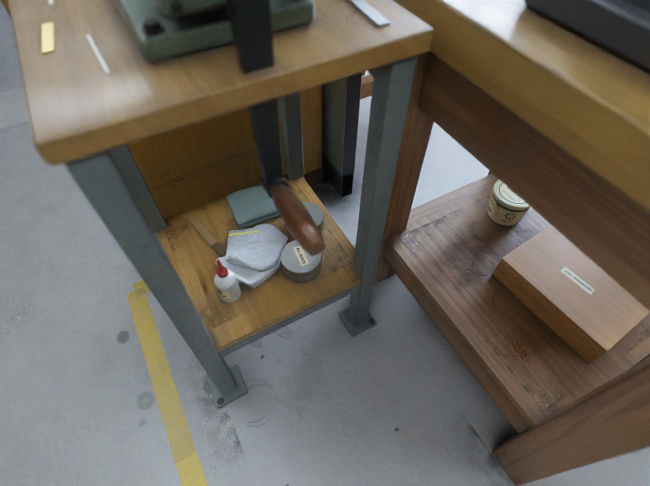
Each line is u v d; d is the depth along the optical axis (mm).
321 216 965
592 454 623
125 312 1133
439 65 625
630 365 823
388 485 885
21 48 444
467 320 881
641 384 495
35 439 936
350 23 483
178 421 961
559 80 421
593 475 899
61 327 1104
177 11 373
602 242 495
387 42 460
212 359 823
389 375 1030
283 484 885
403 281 1021
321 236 493
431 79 654
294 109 928
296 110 933
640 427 521
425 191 1420
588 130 415
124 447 927
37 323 1111
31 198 1390
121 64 426
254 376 1027
